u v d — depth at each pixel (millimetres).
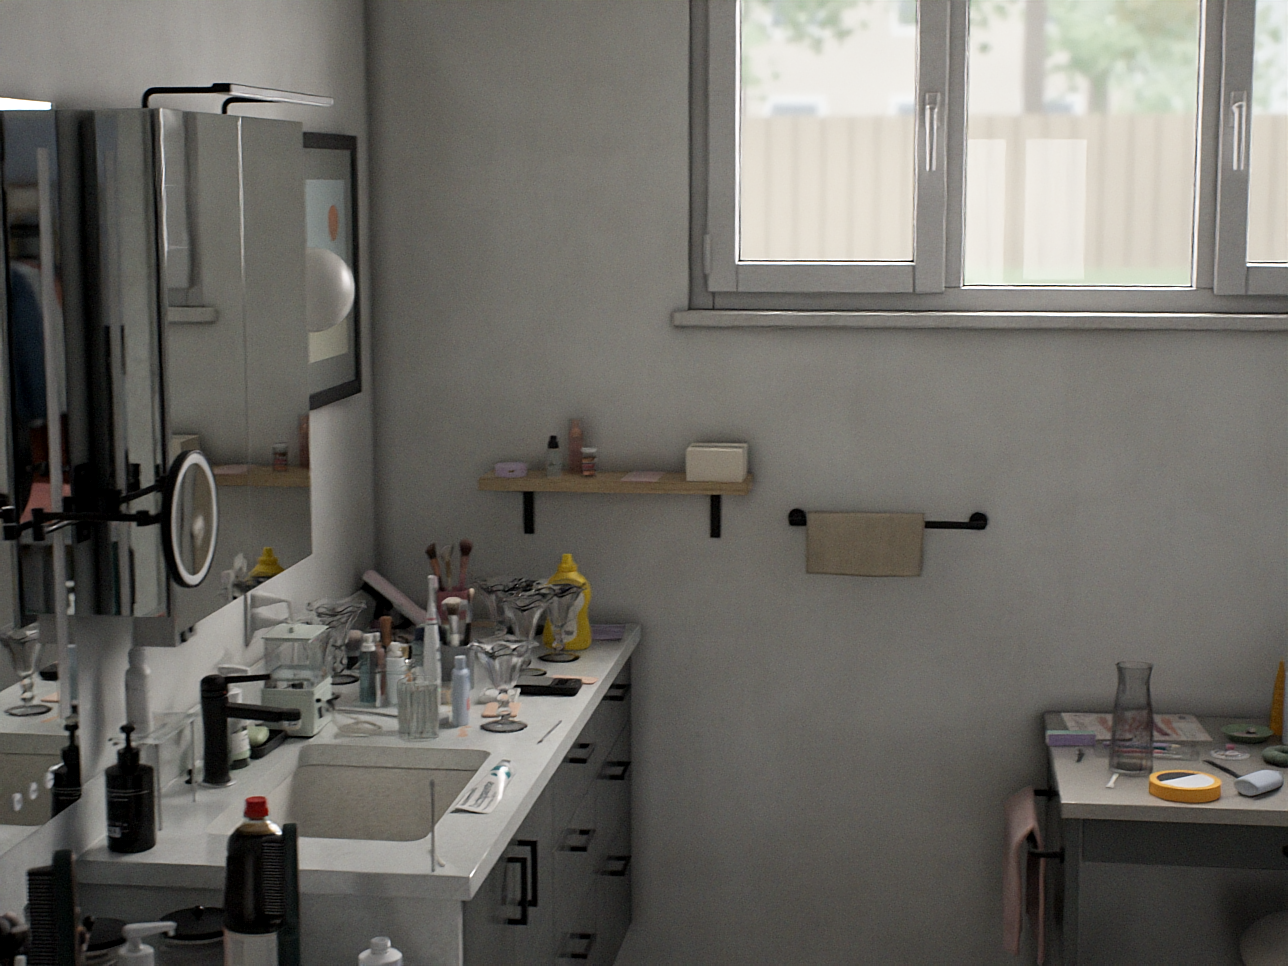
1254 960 3827
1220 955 4432
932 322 4313
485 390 4480
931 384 4350
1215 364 4267
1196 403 4283
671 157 4359
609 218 4394
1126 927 4451
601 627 4444
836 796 4498
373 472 4522
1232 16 4193
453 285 4458
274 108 3803
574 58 4358
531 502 4496
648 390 4432
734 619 4475
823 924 4541
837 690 4466
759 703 4493
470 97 4398
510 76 4381
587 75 4359
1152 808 3744
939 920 4504
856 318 4333
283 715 3258
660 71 4338
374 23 4404
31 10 2779
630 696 4514
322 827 3552
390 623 4283
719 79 4346
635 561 4487
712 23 4333
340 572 4282
